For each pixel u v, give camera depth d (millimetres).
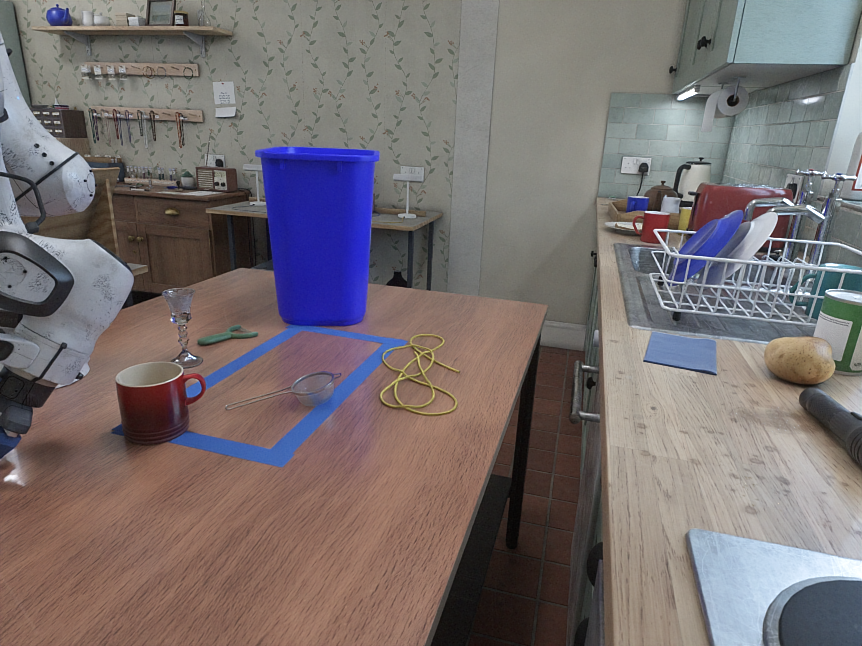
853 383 789
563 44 2939
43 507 655
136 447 783
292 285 1244
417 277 3548
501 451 2282
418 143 3291
